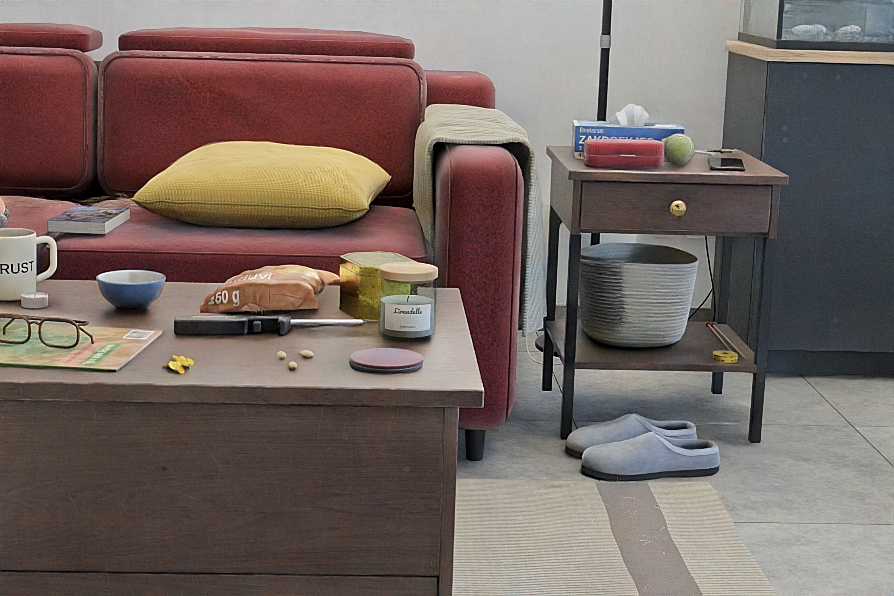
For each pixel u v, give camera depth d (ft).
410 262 7.170
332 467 6.350
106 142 11.386
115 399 6.212
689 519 9.071
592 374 12.280
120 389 6.204
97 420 6.269
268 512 6.380
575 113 13.308
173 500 6.353
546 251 13.556
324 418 6.304
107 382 6.203
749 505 9.396
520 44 13.164
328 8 13.038
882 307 12.190
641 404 11.484
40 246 9.707
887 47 11.797
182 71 11.302
